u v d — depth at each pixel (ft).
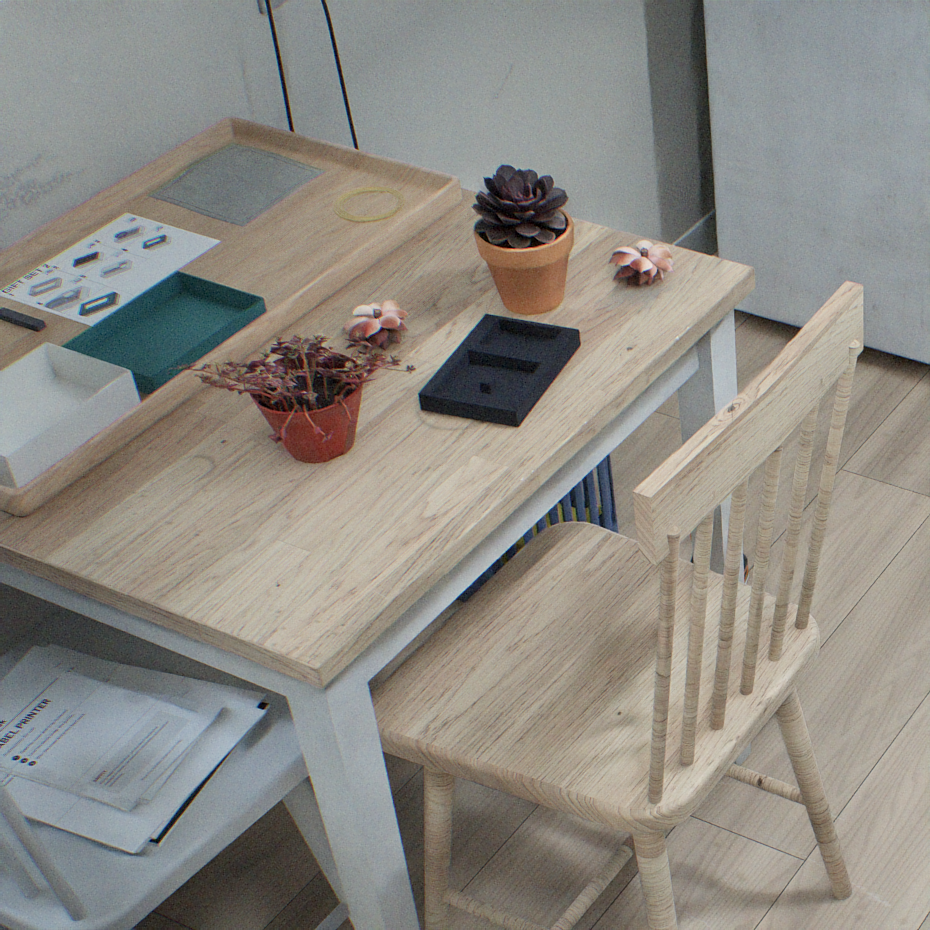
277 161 7.669
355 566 5.835
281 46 8.132
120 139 7.513
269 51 8.079
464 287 7.019
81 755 6.449
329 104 8.502
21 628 7.840
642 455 10.398
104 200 7.352
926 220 10.209
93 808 6.313
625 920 7.989
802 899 8.073
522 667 6.887
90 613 6.156
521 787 6.493
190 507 6.052
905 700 8.970
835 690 9.021
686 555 9.764
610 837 8.334
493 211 6.683
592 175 10.524
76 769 6.400
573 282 7.044
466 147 9.462
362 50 8.584
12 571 6.229
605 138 10.526
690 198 11.535
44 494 6.036
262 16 7.982
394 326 6.673
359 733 5.902
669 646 5.832
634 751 6.571
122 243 7.199
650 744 6.596
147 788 6.337
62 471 6.073
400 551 5.888
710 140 11.534
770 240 10.781
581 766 6.518
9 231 7.178
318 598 5.725
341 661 5.594
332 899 8.076
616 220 10.881
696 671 6.182
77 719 6.577
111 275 7.030
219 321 6.791
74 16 7.140
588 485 9.382
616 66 10.406
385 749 6.683
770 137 10.360
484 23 9.289
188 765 6.460
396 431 6.354
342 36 8.442
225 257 7.127
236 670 5.948
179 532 5.959
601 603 7.147
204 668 6.886
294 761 6.545
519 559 7.339
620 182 10.796
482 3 9.229
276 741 6.610
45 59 7.084
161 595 5.736
